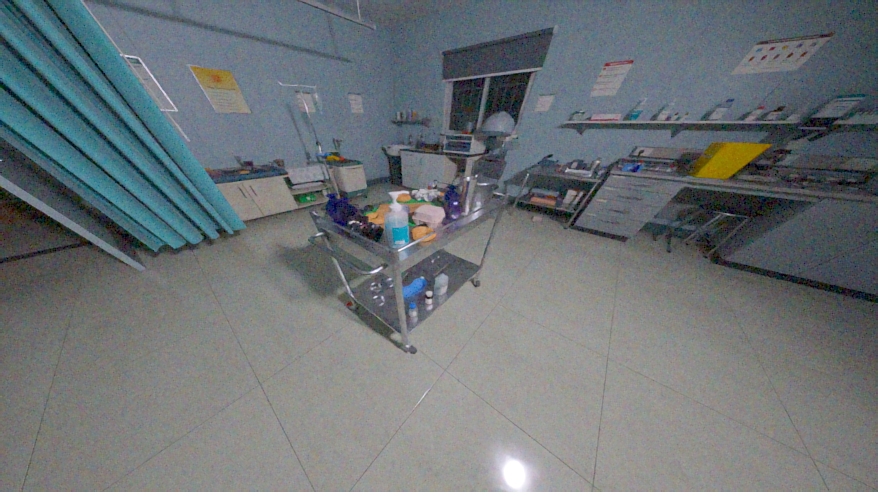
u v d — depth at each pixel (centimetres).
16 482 65.0
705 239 206.5
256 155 245.9
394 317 99.4
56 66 93.4
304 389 89.0
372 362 99.6
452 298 137.4
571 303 134.9
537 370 97.3
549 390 90.0
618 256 185.7
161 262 168.1
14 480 65.4
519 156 270.3
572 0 175.4
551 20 188.7
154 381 90.9
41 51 89.5
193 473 67.2
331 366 97.7
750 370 98.7
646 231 232.0
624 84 183.5
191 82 186.2
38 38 87.3
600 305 133.7
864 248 127.5
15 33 77.9
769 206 159.7
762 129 155.2
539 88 220.2
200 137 206.7
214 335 111.0
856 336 116.0
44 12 84.4
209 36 180.9
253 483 65.5
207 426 77.7
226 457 70.6
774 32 133.8
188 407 82.8
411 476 67.3
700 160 155.5
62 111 93.4
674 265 174.5
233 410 82.1
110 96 96.7
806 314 129.5
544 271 164.7
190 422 78.7
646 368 98.9
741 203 178.2
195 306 128.4
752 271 165.9
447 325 118.7
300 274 157.2
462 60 247.2
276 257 176.7
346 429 77.5
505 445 74.2
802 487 66.4
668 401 86.9
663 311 130.1
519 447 73.8
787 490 65.8
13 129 92.3
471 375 94.9
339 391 88.5
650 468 69.7
